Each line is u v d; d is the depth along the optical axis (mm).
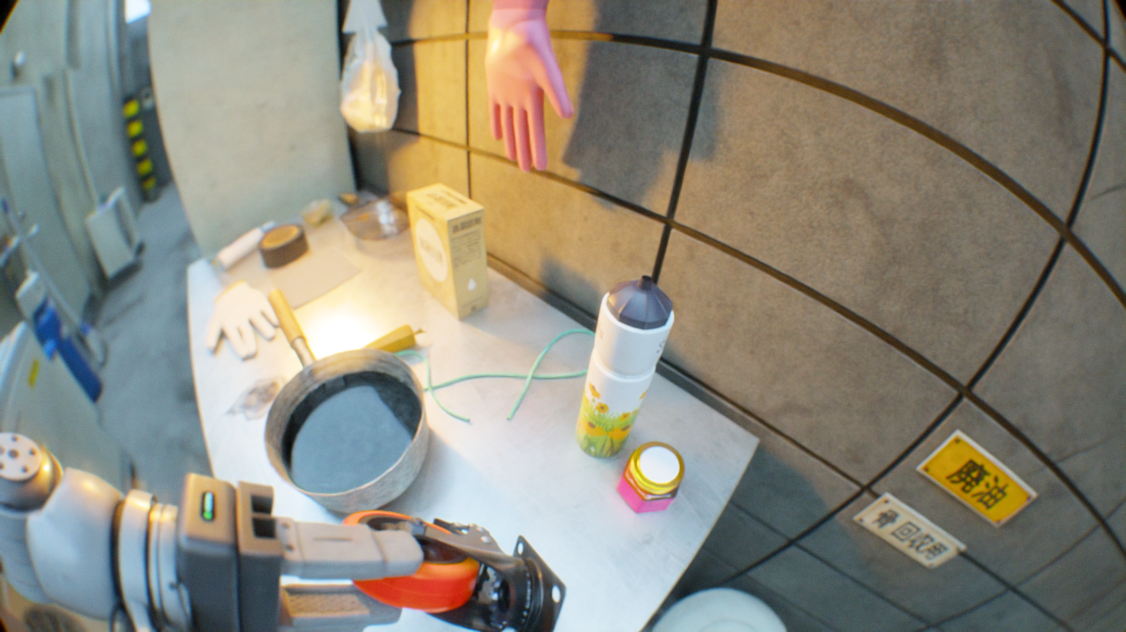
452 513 347
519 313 594
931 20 137
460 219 473
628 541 340
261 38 558
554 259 597
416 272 660
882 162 237
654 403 478
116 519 64
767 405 442
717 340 456
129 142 2628
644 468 346
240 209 756
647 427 449
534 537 337
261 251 619
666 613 605
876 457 350
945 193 204
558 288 623
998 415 221
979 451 237
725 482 393
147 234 2415
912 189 226
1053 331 146
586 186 499
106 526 56
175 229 2463
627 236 479
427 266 575
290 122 754
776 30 241
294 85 705
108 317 1448
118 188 2190
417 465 347
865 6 174
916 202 228
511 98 405
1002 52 100
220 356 454
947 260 225
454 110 587
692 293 451
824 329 348
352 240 739
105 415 945
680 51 322
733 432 448
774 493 493
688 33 296
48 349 572
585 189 501
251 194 764
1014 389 195
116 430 922
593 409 367
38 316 546
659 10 299
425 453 368
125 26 1389
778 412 434
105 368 1143
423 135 708
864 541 398
